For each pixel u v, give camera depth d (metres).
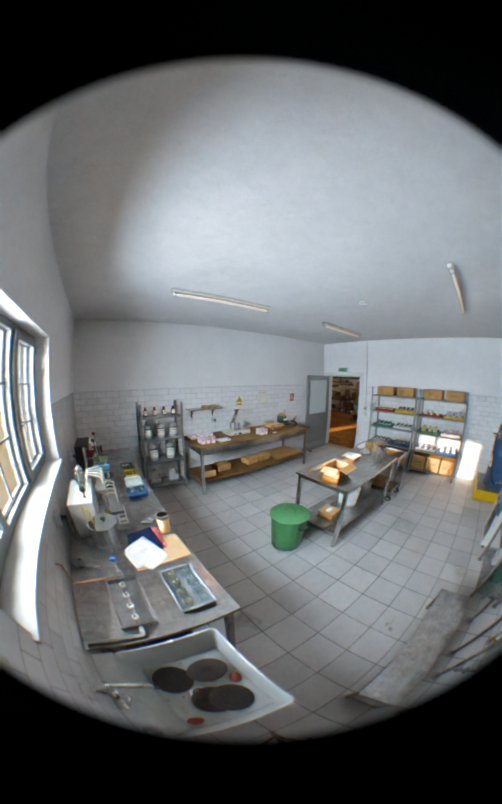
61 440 1.641
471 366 2.883
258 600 1.364
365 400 4.939
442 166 0.229
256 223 0.999
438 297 1.625
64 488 1.387
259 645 0.859
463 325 2.269
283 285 1.977
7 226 0.291
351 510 2.448
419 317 2.417
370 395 4.840
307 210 0.838
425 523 2.075
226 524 2.589
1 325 0.684
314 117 0.214
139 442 3.402
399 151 0.265
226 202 0.803
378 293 1.895
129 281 1.719
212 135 0.344
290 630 0.995
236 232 1.099
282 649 0.802
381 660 0.462
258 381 4.652
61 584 0.553
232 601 0.752
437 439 3.543
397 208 0.645
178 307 2.676
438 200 0.456
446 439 3.378
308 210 0.837
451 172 0.232
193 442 3.479
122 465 2.331
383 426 4.241
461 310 1.681
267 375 4.771
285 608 1.248
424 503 2.544
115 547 1.018
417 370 3.860
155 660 0.421
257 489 3.573
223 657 0.535
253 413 4.667
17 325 0.869
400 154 0.280
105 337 2.952
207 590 0.810
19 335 0.888
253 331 4.379
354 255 1.253
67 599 0.508
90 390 2.921
